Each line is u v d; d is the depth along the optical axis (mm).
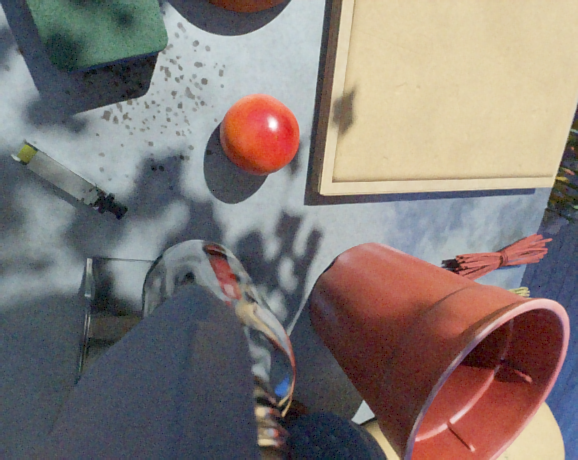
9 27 200
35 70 212
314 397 408
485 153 373
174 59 241
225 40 251
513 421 293
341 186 310
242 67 262
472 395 319
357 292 303
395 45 288
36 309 254
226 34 250
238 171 285
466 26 312
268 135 232
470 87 336
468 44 319
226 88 262
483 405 312
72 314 265
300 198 317
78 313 267
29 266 243
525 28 343
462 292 250
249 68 264
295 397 395
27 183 228
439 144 342
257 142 233
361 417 459
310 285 353
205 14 241
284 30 266
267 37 263
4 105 211
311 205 325
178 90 249
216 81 257
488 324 212
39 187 232
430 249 413
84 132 233
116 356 64
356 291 304
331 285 332
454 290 259
